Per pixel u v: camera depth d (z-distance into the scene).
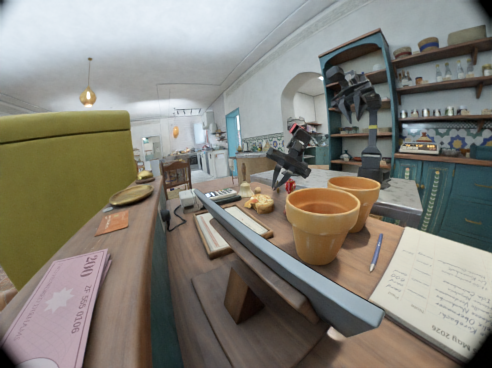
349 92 0.357
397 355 0.057
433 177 0.606
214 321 0.143
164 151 6.988
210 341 0.124
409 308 0.092
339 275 0.201
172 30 1.531
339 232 0.190
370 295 0.142
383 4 0.649
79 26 0.838
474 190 0.357
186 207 0.538
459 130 0.512
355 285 0.171
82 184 0.499
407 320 0.080
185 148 7.453
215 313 0.155
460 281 0.076
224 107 4.687
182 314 0.161
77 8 0.625
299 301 0.076
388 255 0.203
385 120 1.089
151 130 6.488
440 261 0.124
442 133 0.641
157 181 0.534
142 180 0.512
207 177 5.279
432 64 0.554
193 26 1.544
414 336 0.064
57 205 0.399
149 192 0.327
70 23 0.734
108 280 0.085
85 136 0.499
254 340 0.115
